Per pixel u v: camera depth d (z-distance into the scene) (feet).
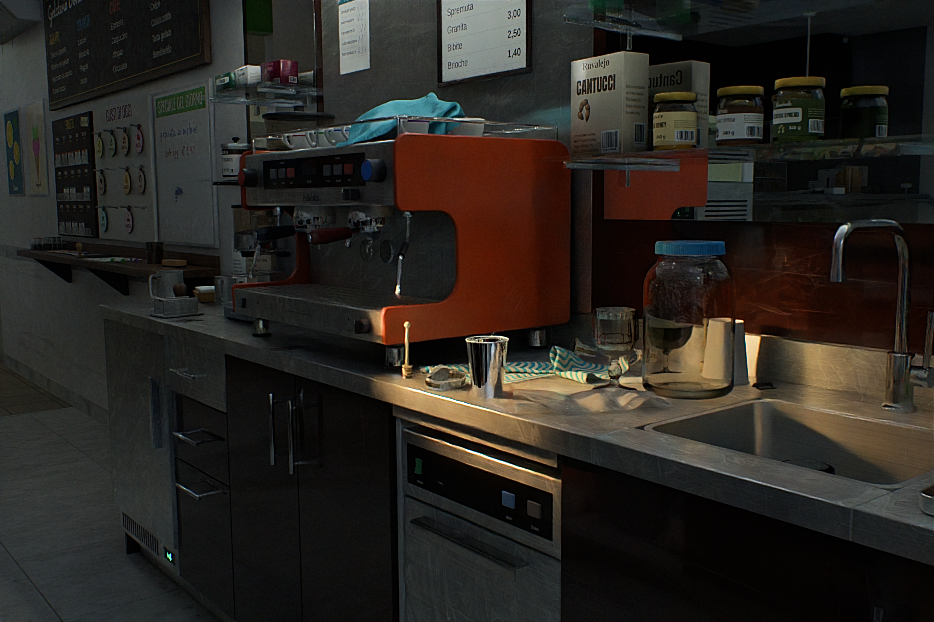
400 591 6.076
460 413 5.154
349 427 6.300
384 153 6.017
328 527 6.652
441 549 5.653
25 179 20.224
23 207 20.567
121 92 14.856
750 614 3.821
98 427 16.834
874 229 4.489
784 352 5.617
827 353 5.392
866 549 3.393
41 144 18.855
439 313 6.196
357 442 6.232
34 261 20.097
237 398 7.732
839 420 4.794
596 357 6.574
